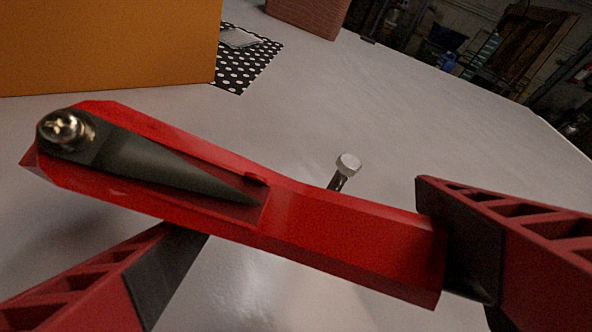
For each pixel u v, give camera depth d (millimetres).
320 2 697
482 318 210
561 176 520
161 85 309
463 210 74
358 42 867
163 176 75
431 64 2652
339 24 729
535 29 2339
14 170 179
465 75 2347
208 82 350
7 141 194
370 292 196
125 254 80
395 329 181
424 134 458
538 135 705
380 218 87
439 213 89
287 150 296
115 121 78
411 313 194
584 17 3586
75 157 68
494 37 2126
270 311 164
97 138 71
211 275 169
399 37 4386
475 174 403
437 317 198
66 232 161
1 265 139
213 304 157
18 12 195
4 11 190
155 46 275
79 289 70
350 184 286
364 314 182
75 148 67
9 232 151
